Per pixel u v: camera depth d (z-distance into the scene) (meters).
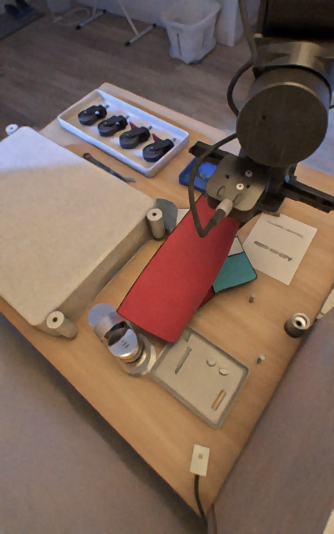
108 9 2.868
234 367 0.471
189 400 0.454
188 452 0.424
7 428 0.262
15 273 0.508
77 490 0.260
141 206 0.558
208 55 2.337
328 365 0.264
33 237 0.543
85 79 2.319
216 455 0.419
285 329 0.492
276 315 0.511
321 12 0.206
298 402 0.285
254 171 0.263
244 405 0.447
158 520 0.337
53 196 0.590
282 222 0.604
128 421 0.450
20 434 0.270
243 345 0.491
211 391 0.457
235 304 0.527
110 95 0.833
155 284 0.417
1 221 0.569
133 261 0.590
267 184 0.266
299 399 0.288
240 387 0.444
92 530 0.226
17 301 0.481
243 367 0.468
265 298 0.528
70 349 0.513
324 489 0.146
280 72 0.207
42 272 0.504
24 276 0.503
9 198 0.598
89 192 0.587
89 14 2.900
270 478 0.231
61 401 0.447
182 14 2.301
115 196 0.576
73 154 0.648
